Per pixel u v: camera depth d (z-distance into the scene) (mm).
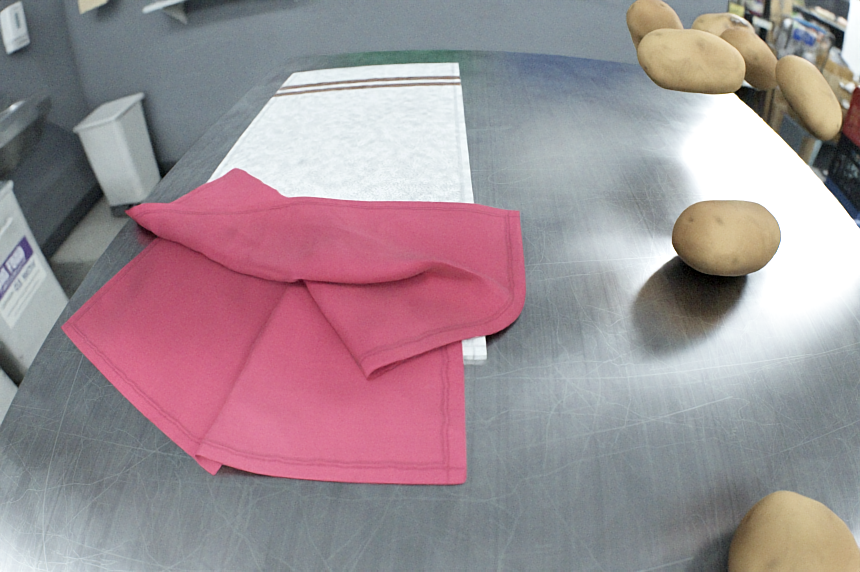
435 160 405
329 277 272
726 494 182
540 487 198
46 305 1127
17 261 982
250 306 280
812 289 281
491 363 252
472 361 253
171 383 240
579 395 234
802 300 273
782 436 199
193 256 319
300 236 321
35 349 1064
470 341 258
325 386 241
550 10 1591
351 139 443
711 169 410
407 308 266
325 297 270
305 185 383
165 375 244
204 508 188
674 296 283
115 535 169
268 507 192
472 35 1707
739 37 356
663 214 350
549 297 286
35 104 1255
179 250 325
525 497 195
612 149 431
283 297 272
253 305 281
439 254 308
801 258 308
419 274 296
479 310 273
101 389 236
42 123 1369
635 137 454
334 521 188
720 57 276
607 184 382
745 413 214
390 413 230
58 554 152
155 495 190
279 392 236
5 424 206
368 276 272
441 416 228
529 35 1680
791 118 1903
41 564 144
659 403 226
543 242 325
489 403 233
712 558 159
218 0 1599
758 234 255
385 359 237
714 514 175
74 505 177
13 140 1187
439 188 371
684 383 234
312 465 208
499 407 231
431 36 1723
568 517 186
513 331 268
